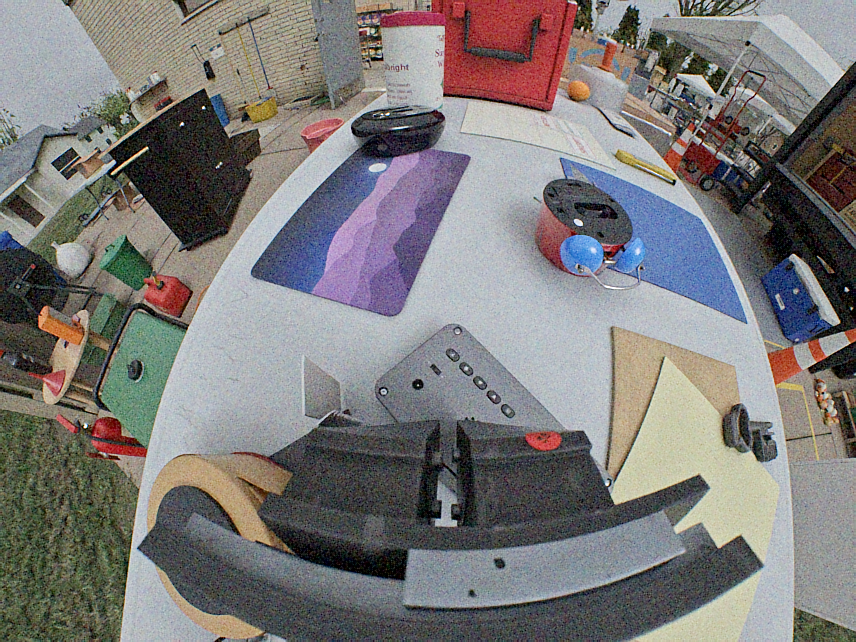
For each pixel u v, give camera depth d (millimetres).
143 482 115
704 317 201
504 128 365
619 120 471
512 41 311
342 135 358
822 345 439
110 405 383
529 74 371
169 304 928
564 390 171
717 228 1484
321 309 200
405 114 257
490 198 265
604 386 171
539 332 192
